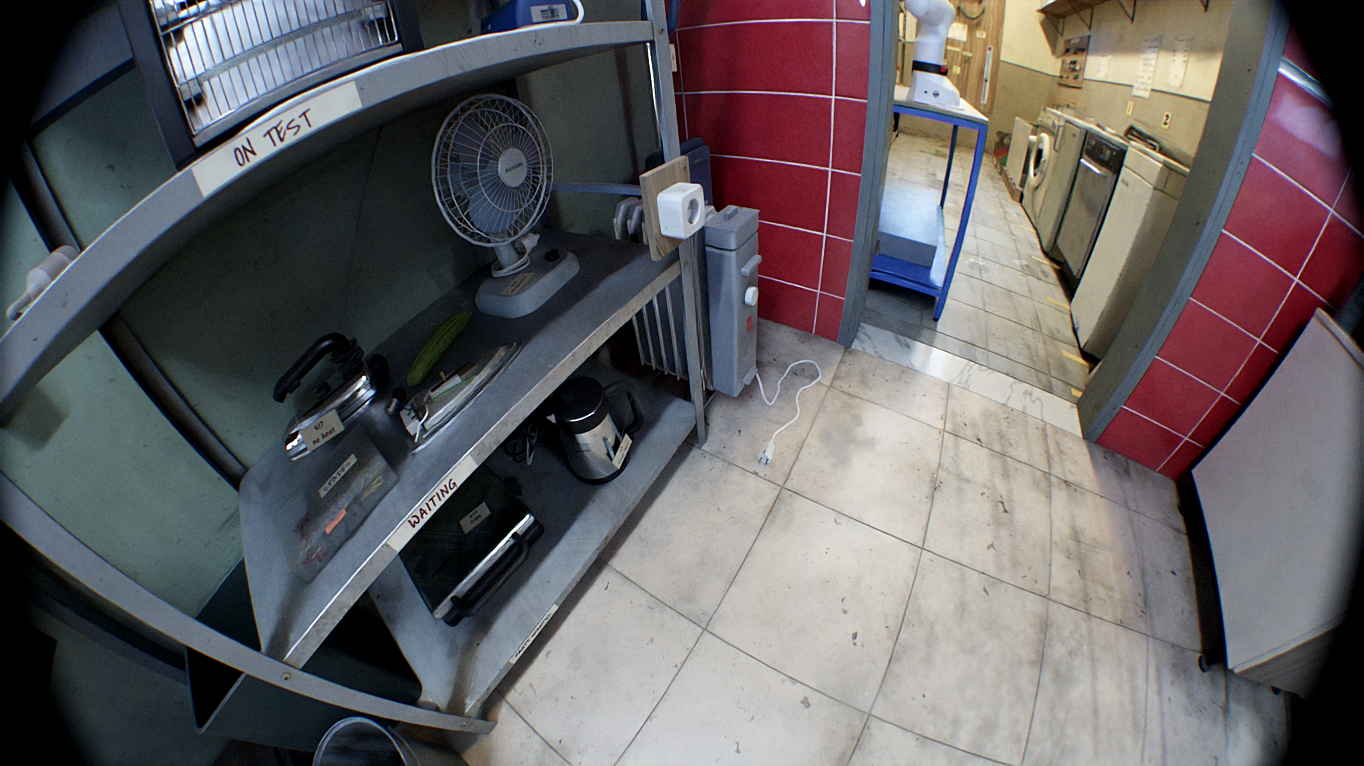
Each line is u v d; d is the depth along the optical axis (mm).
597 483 882
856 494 938
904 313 1445
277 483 419
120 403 209
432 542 693
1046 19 2223
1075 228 1323
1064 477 826
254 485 417
